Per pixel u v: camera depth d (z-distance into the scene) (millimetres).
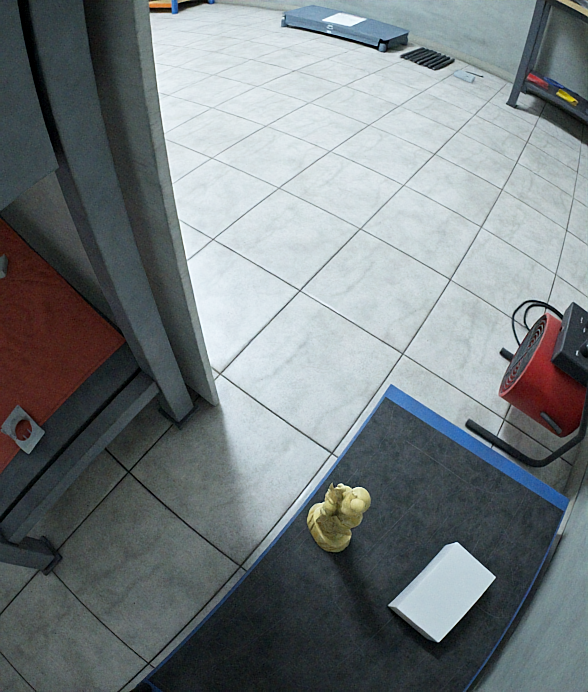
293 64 1971
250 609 539
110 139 418
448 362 983
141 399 699
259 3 2847
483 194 1377
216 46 2165
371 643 508
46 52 238
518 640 519
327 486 659
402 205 1298
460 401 926
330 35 2372
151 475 806
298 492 805
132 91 334
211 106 1644
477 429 872
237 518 769
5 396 665
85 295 1028
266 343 993
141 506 767
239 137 1488
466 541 603
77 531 719
